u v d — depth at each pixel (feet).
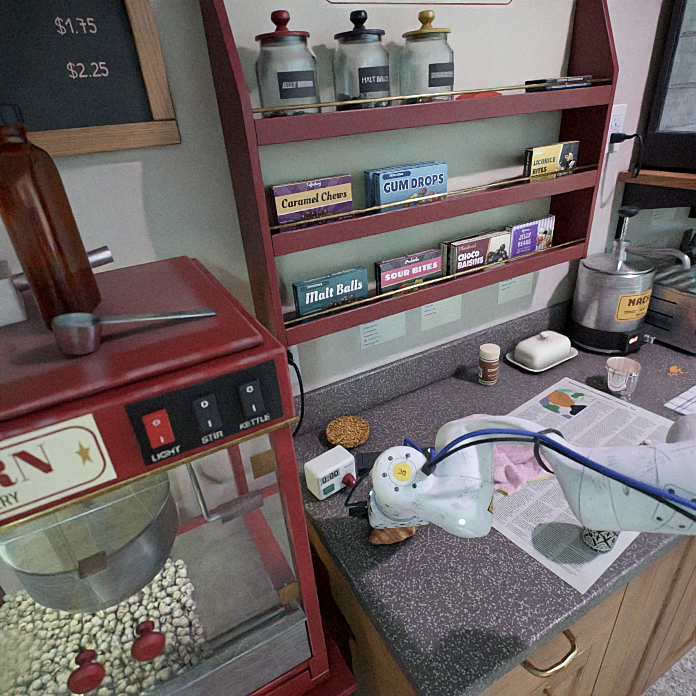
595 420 3.482
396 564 2.546
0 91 2.045
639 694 4.129
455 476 1.851
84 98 2.193
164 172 2.509
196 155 2.552
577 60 3.424
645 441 3.150
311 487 3.000
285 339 2.784
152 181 2.498
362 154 2.979
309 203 2.746
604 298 4.052
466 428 1.932
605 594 2.372
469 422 1.927
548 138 3.678
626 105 3.978
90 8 2.082
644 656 3.739
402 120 2.603
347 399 3.675
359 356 3.651
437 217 2.977
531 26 3.214
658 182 4.003
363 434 3.410
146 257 2.629
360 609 2.549
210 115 2.510
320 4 2.527
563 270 4.450
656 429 3.345
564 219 3.892
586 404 3.660
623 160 4.256
